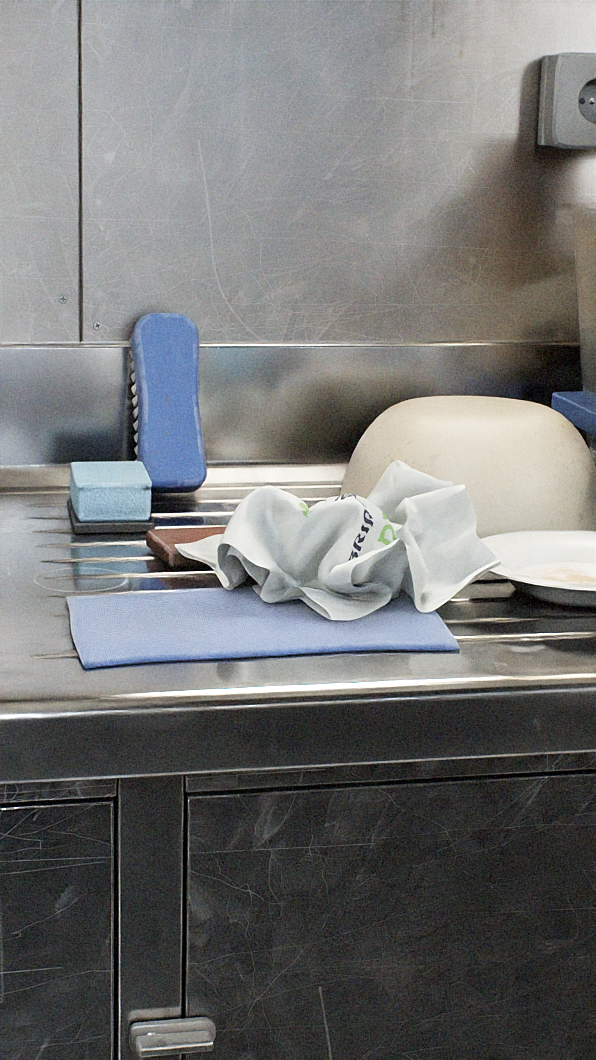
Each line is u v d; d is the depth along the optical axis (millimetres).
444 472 1337
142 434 1474
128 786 1023
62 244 1525
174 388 1486
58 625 1122
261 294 1573
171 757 997
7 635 1097
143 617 1134
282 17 1520
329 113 1547
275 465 1592
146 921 1045
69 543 1330
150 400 1479
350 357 1585
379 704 1017
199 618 1135
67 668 1035
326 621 1135
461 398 1451
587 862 1100
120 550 1319
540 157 1598
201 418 1569
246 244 1559
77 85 1497
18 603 1170
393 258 1590
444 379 1609
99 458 1558
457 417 1364
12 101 1489
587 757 1082
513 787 1076
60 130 1503
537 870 1094
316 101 1543
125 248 1538
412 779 1068
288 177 1553
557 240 1620
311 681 1021
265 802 1043
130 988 1053
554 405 1578
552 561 1278
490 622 1152
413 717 1023
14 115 1492
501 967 1104
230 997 1069
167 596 1183
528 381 1626
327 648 1079
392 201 1578
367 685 1020
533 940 1105
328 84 1541
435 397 1455
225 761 1005
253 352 1565
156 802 1029
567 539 1292
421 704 1023
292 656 1069
